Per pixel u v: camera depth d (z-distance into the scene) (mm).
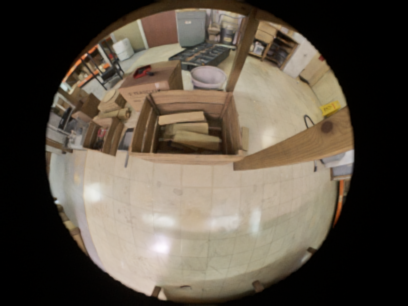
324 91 783
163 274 317
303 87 1101
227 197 543
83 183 485
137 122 353
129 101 538
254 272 309
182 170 581
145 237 437
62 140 509
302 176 575
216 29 766
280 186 558
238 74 544
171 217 499
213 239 460
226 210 520
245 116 700
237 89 787
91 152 580
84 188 473
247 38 254
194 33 787
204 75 609
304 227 410
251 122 688
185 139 449
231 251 424
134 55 1158
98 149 583
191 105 507
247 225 486
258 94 791
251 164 369
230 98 414
